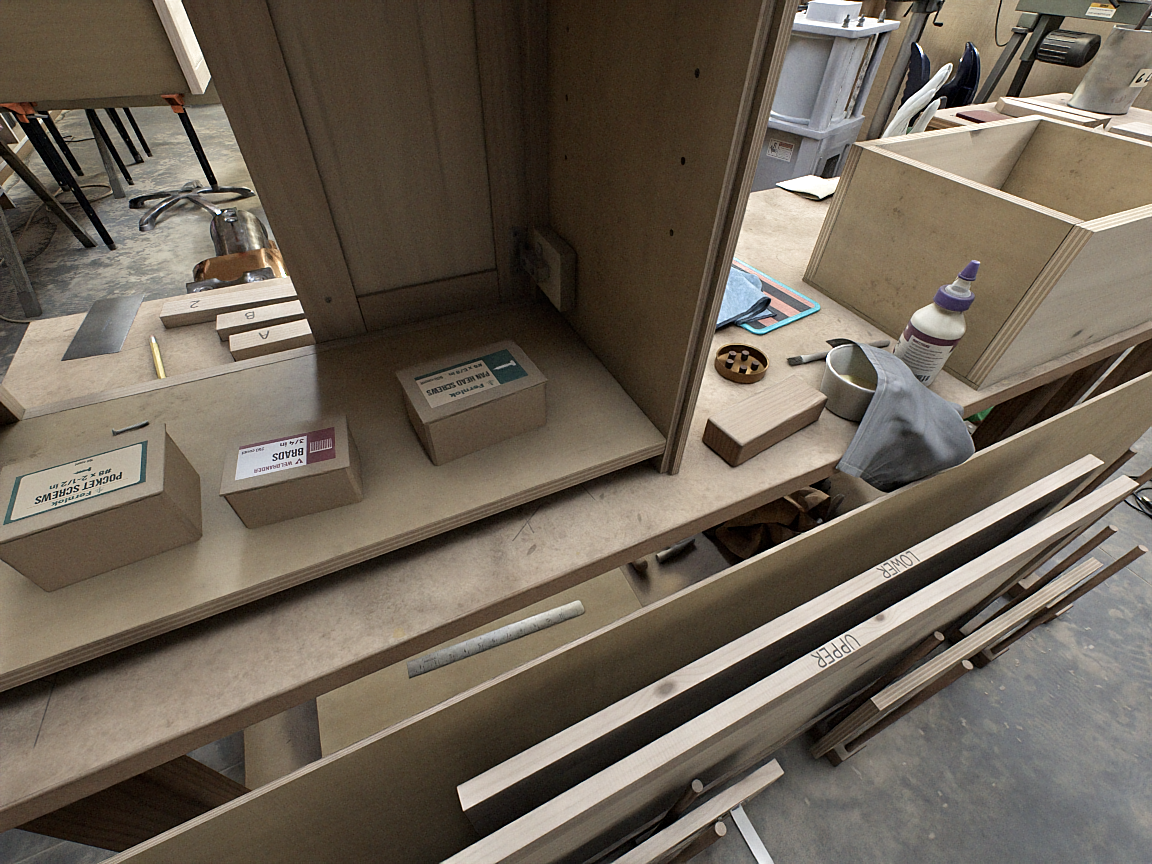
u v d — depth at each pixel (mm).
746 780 674
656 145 379
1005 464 742
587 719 469
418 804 551
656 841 627
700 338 414
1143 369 1161
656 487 516
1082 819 919
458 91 499
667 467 526
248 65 418
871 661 723
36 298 1977
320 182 493
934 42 3006
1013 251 559
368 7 432
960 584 575
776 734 813
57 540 349
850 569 726
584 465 467
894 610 551
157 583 377
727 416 542
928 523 758
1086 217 783
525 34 475
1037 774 967
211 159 3277
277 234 505
